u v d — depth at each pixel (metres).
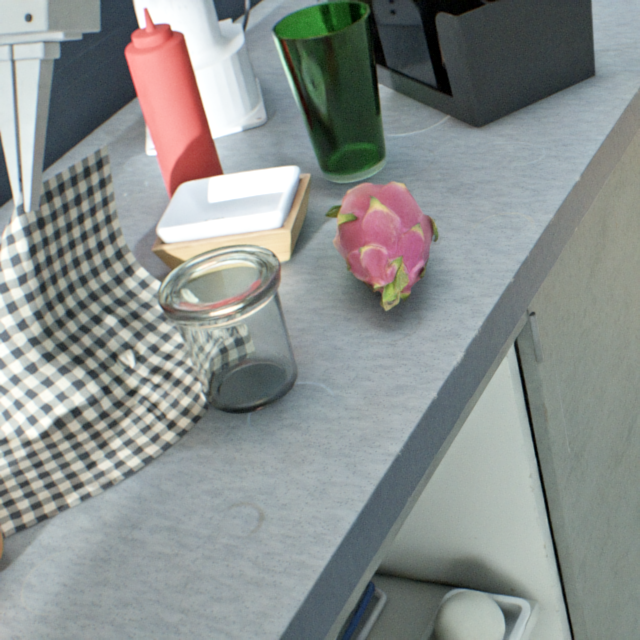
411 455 0.846
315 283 1.013
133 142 1.296
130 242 1.112
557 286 1.179
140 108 1.372
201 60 1.245
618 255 1.343
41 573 0.765
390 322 0.954
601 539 1.374
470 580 1.327
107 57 1.346
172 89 1.080
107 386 0.905
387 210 0.944
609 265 1.317
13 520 0.809
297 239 1.076
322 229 1.085
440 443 0.888
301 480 0.815
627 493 1.451
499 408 1.166
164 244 1.024
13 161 0.841
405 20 1.221
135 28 1.386
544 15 1.204
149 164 1.244
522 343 1.140
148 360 0.942
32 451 0.870
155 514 0.802
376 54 1.396
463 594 1.232
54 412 0.882
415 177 1.143
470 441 1.203
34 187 0.845
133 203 1.176
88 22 0.822
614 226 1.322
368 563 0.799
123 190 1.203
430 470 0.956
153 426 0.878
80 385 0.886
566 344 1.216
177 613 0.727
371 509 0.798
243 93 1.281
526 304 1.017
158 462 0.846
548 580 1.289
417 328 0.944
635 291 1.411
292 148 1.228
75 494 0.825
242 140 1.260
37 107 0.826
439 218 1.076
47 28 0.784
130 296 0.970
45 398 0.877
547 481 1.234
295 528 0.778
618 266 1.346
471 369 0.927
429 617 1.309
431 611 1.315
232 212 1.084
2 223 1.183
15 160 0.840
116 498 0.819
